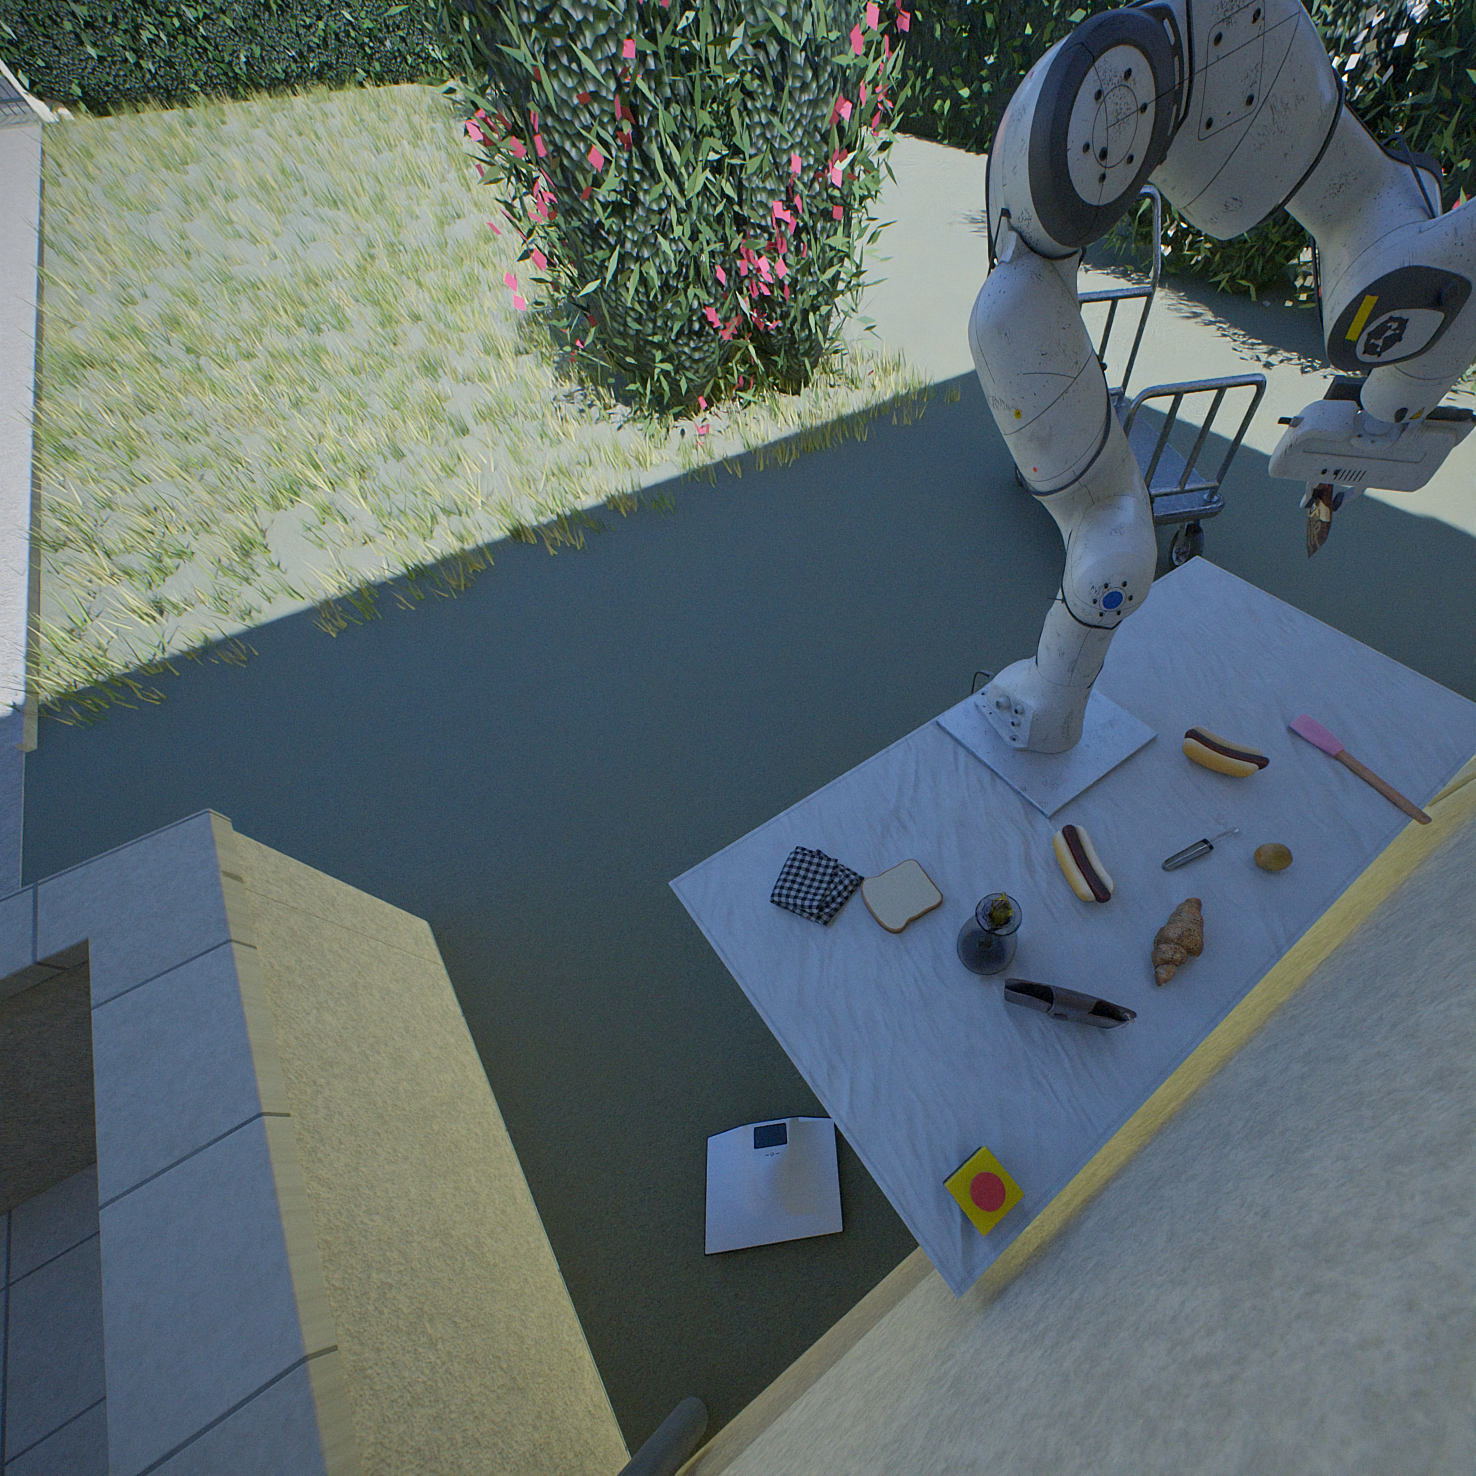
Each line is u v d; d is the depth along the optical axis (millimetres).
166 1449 659
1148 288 2272
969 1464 378
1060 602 711
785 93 2262
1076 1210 667
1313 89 411
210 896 1028
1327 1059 514
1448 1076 358
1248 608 1154
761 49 2184
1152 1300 386
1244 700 1023
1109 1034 728
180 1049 891
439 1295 934
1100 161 387
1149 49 359
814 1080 704
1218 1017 737
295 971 1091
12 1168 1230
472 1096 1339
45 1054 1102
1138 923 805
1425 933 607
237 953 980
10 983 970
